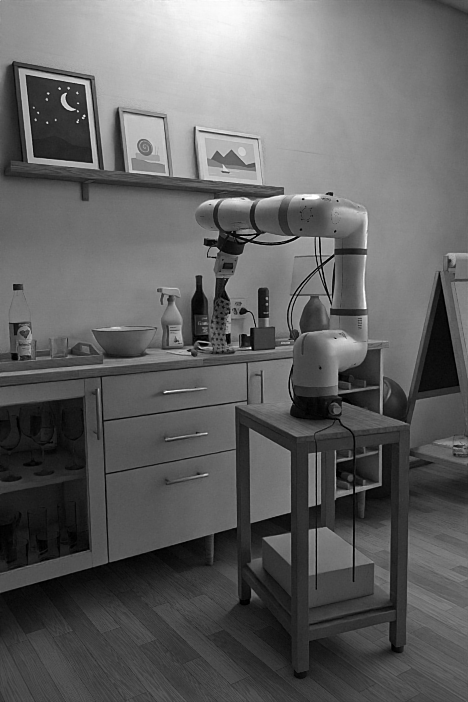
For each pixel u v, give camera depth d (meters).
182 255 2.638
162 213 2.569
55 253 2.335
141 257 2.533
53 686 1.673
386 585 2.205
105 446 2.034
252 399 2.355
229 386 2.290
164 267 2.596
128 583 2.248
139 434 2.100
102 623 1.983
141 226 2.521
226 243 2.188
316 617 1.723
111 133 2.416
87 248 2.403
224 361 2.258
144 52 2.463
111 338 2.232
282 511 2.488
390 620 1.778
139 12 2.437
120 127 2.407
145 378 2.094
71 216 2.357
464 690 1.632
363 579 1.827
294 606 1.674
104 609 2.069
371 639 1.872
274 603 1.827
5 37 2.171
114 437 2.050
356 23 3.070
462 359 2.861
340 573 1.795
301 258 2.766
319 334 1.818
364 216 1.899
